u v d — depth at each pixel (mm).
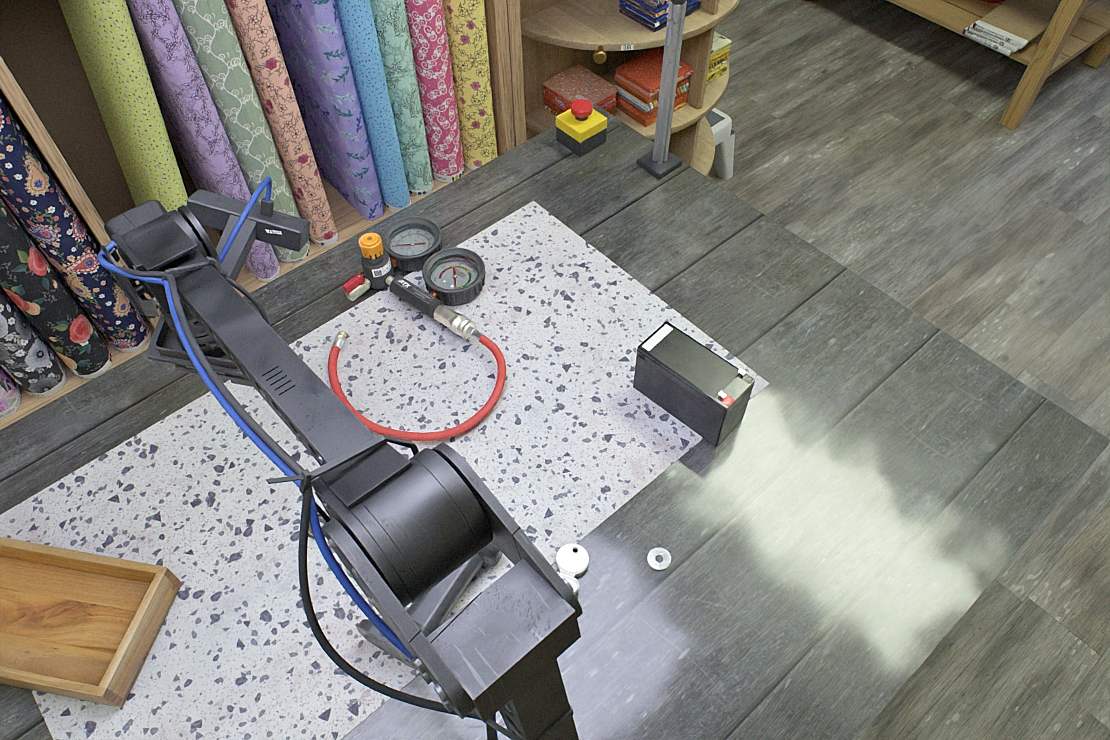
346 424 502
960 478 1067
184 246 647
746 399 1074
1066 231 2595
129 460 1100
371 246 1216
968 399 1143
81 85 1319
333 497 449
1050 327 2354
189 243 649
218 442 1115
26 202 1106
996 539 1013
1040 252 2540
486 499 443
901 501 1047
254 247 1401
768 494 1056
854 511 1040
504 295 1274
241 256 839
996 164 2801
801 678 914
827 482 1066
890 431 1113
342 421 504
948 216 2645
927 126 2935
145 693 913
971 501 1046
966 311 2396
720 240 1344
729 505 1047
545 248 1337
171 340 834
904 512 1038
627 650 936
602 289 1279
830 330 1223
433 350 1209
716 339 1216
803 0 3478
